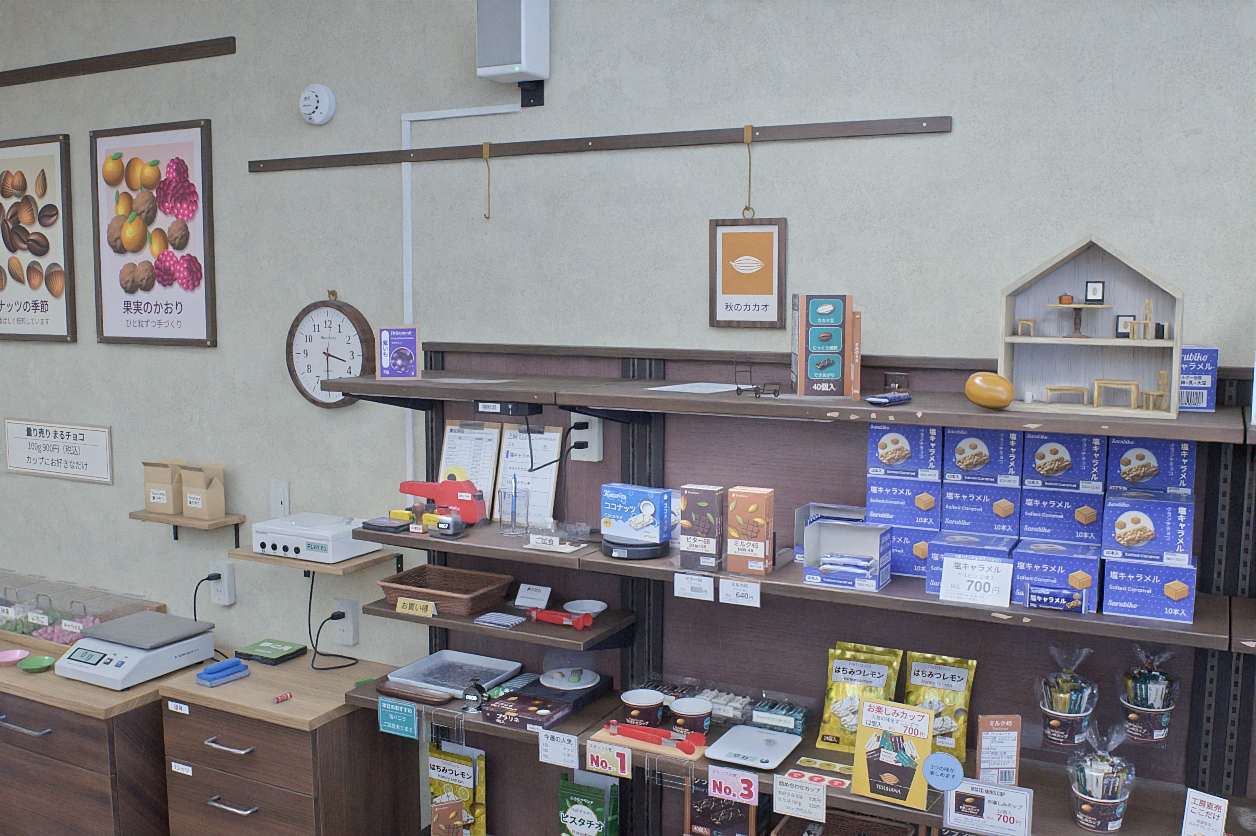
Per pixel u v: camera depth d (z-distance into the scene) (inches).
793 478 96.94
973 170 88.60
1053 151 85.79
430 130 111.39
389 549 118.63
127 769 114.41
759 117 96.10
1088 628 76.09
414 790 118.90
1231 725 82.69
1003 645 90.20
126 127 129.40
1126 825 78.46
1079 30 84.10
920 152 90.32
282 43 118.91
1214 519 81.97
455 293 111.83
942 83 89.03
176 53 125.18
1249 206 80.10
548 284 106.96
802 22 93.63
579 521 106.93
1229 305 81.31
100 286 134.09
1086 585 77.87
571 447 102.67
